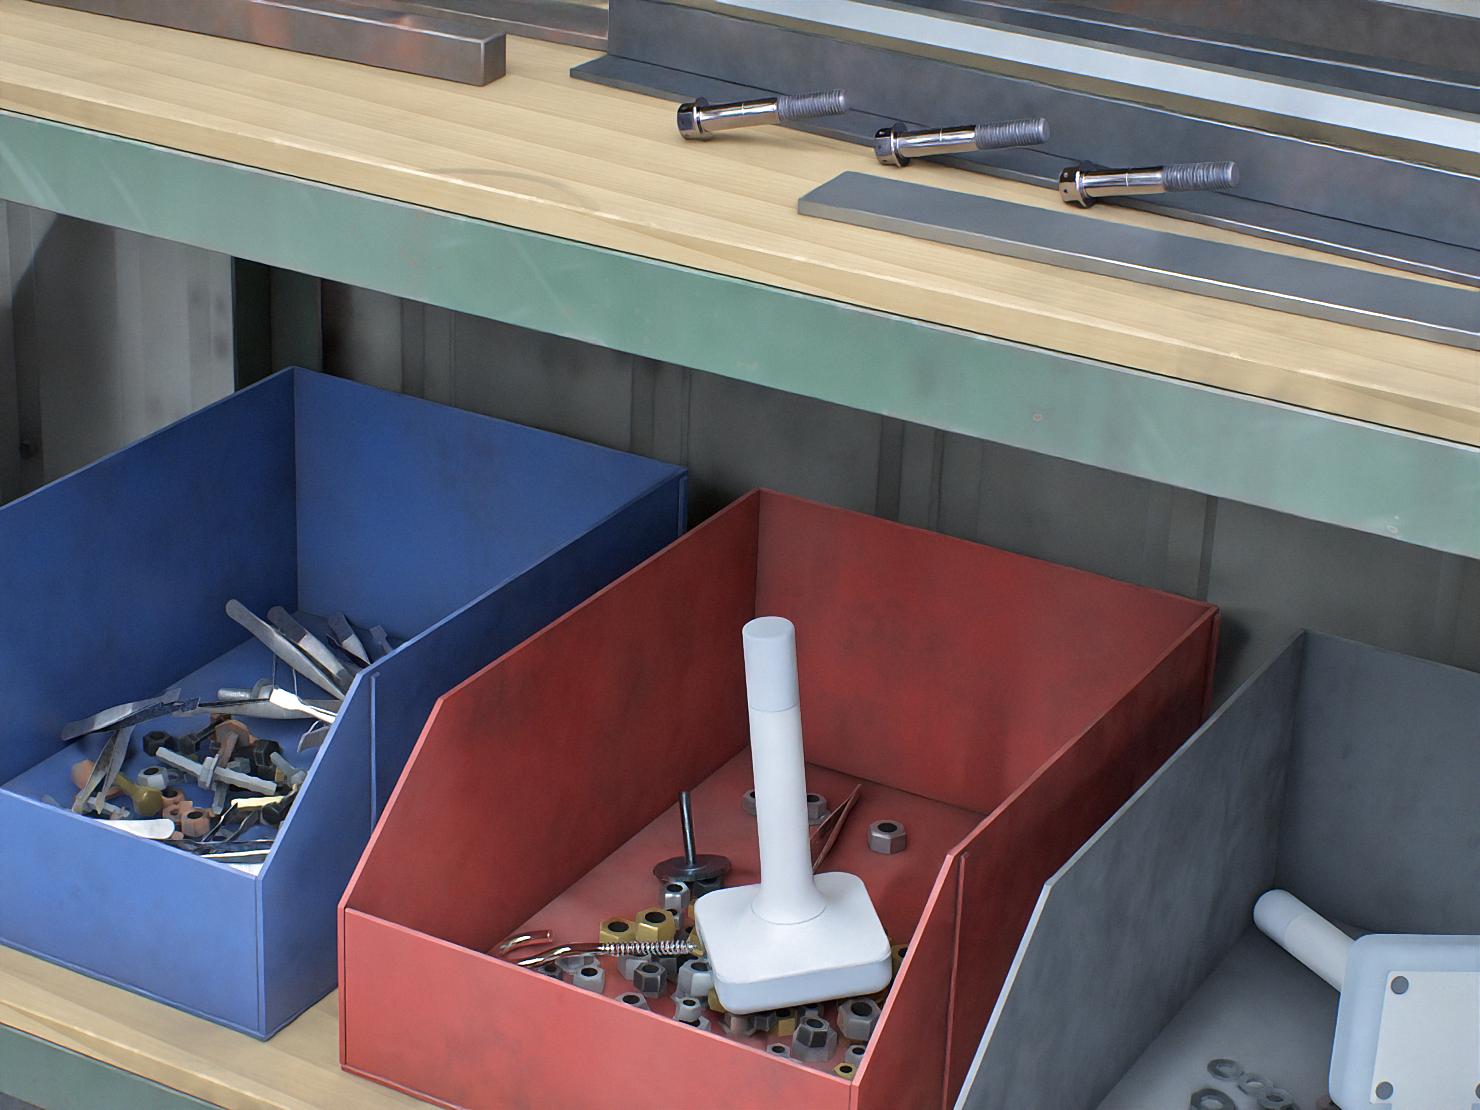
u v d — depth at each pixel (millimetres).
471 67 1294
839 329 1126
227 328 1928
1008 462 1683
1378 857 1547
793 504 1644
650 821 1631
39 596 1631
